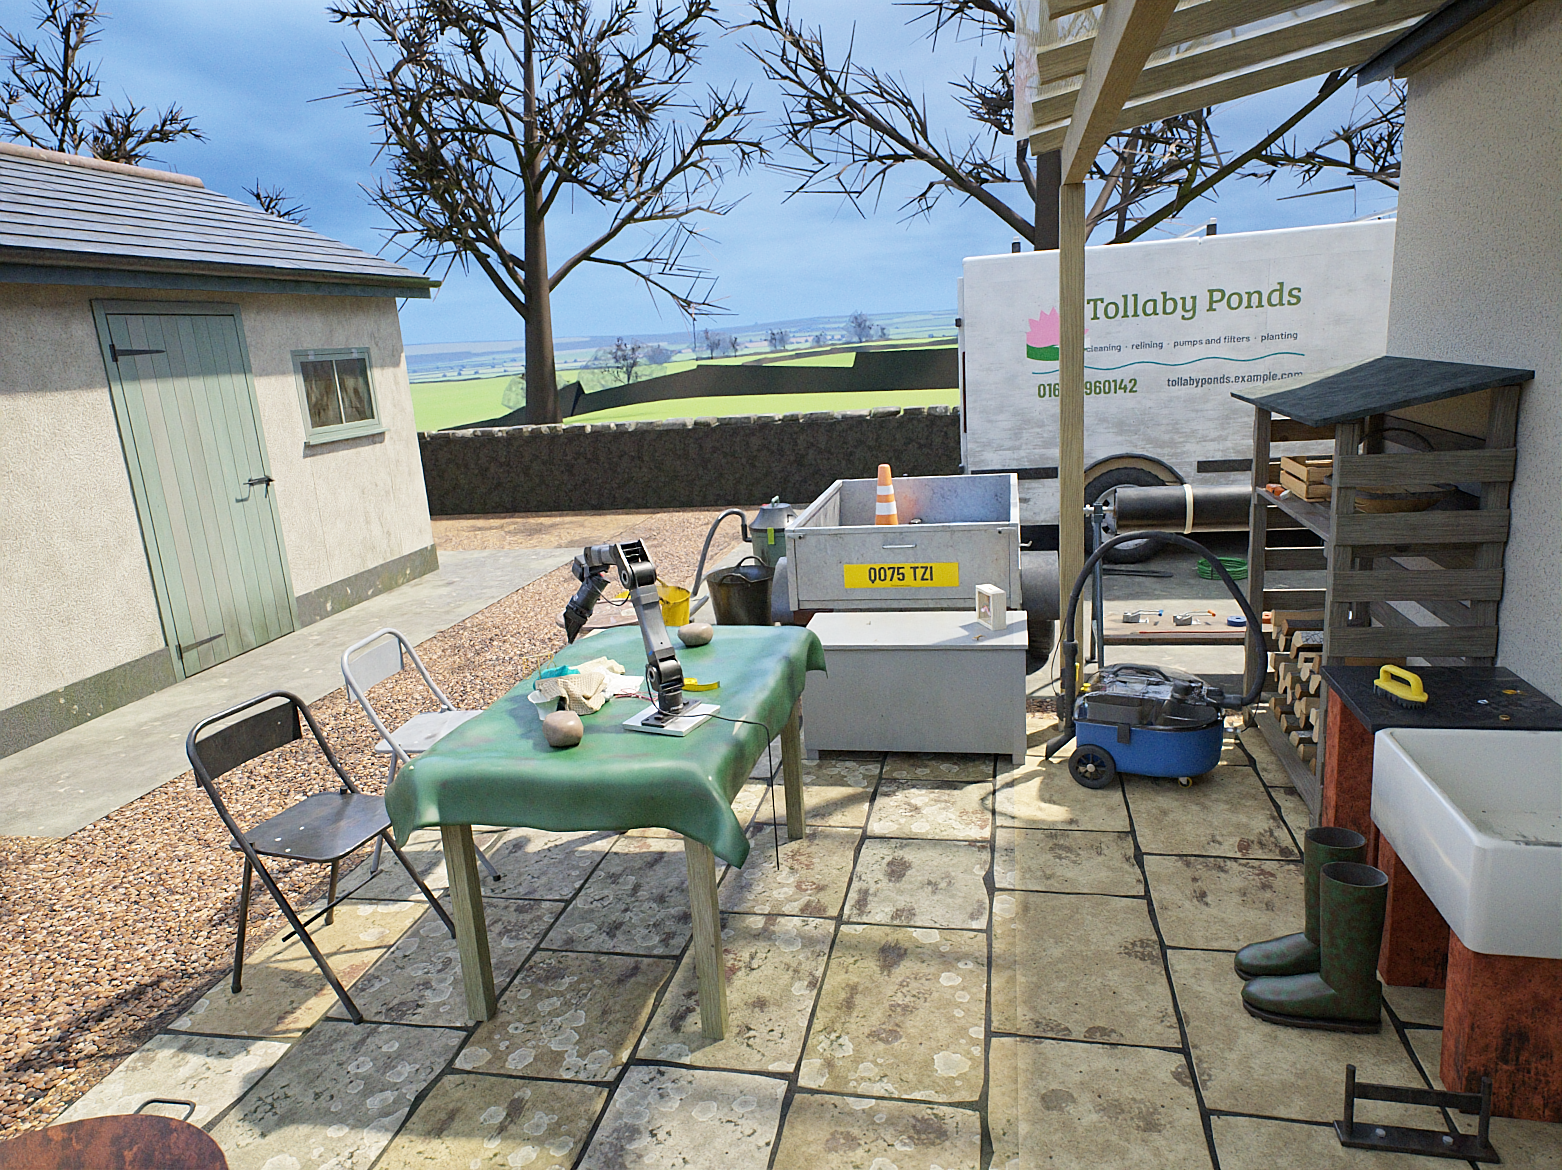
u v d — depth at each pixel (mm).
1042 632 5158
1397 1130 2200
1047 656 5304
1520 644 2935
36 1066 2739
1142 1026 2576
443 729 3616
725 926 3125
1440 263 3445
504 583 7975
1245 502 4604
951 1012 2668
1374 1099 2173
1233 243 6573
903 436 10344
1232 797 3720
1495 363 3064
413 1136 2385
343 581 7454
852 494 6252
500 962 3025
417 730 3624
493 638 6436
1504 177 3010
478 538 9996
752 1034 2639
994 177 22601
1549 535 2772
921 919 3090
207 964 3135
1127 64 2064
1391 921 2630
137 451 5750
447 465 11451
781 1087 2449
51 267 5069
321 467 7260
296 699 3121
